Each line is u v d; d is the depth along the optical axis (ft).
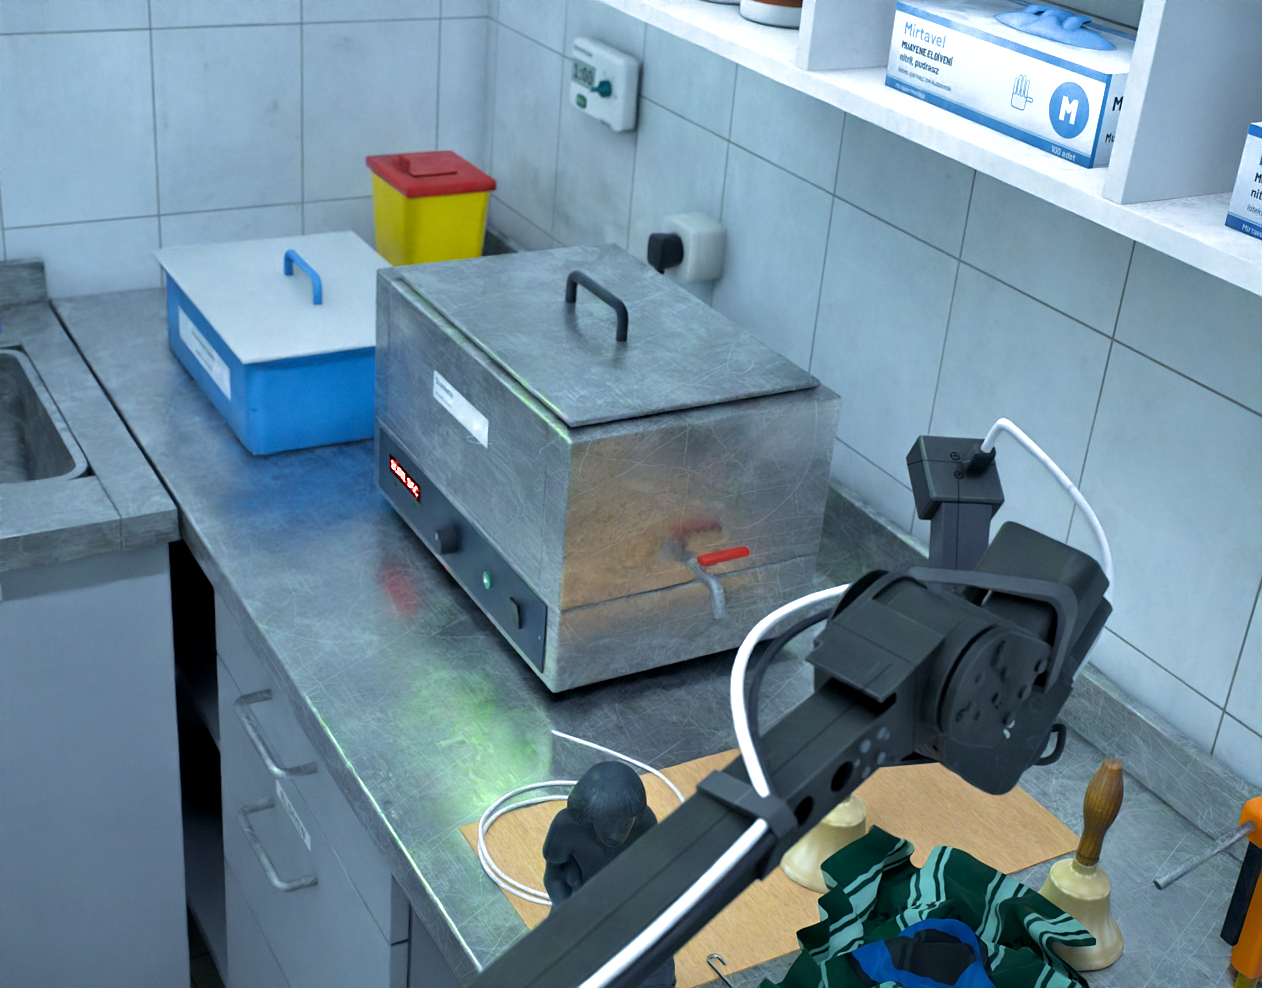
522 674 4.914
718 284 6.304
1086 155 3.828
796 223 5.799
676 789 4.453
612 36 6.706
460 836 4.240
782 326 5.974
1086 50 3.945
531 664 4.843
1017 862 4.309
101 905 6.331
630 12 5.248
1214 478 4.344
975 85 4.115
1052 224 4.713
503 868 4.135
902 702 2.422
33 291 7.116
